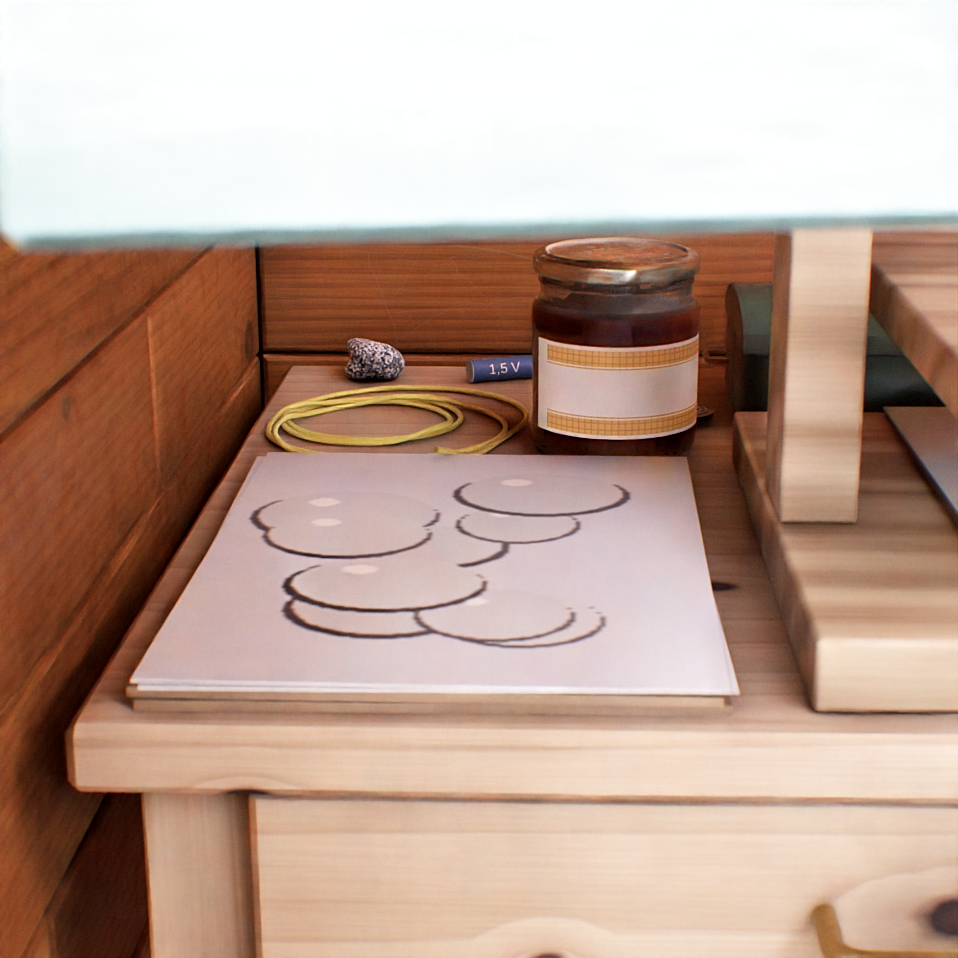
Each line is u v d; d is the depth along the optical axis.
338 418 1.046
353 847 0.660
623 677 0.654
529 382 1.127
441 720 0.646
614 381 0.923
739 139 0.268
